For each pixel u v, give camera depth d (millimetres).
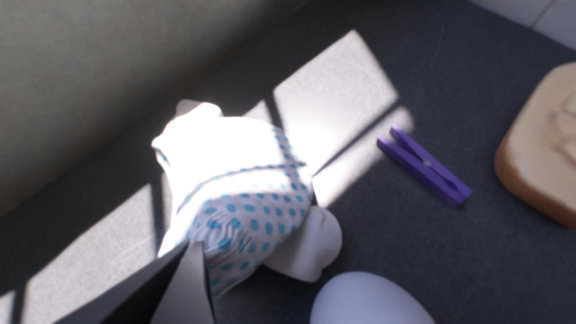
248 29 303
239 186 135
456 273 158
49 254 202
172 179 193
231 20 281
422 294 157
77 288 188
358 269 167
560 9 206
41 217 216
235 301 169
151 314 72
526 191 155
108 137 281
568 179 141
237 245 101
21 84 201
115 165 227
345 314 110
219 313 168
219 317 167
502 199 172
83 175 228
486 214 169
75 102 235
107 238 200
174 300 61
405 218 176
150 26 232
